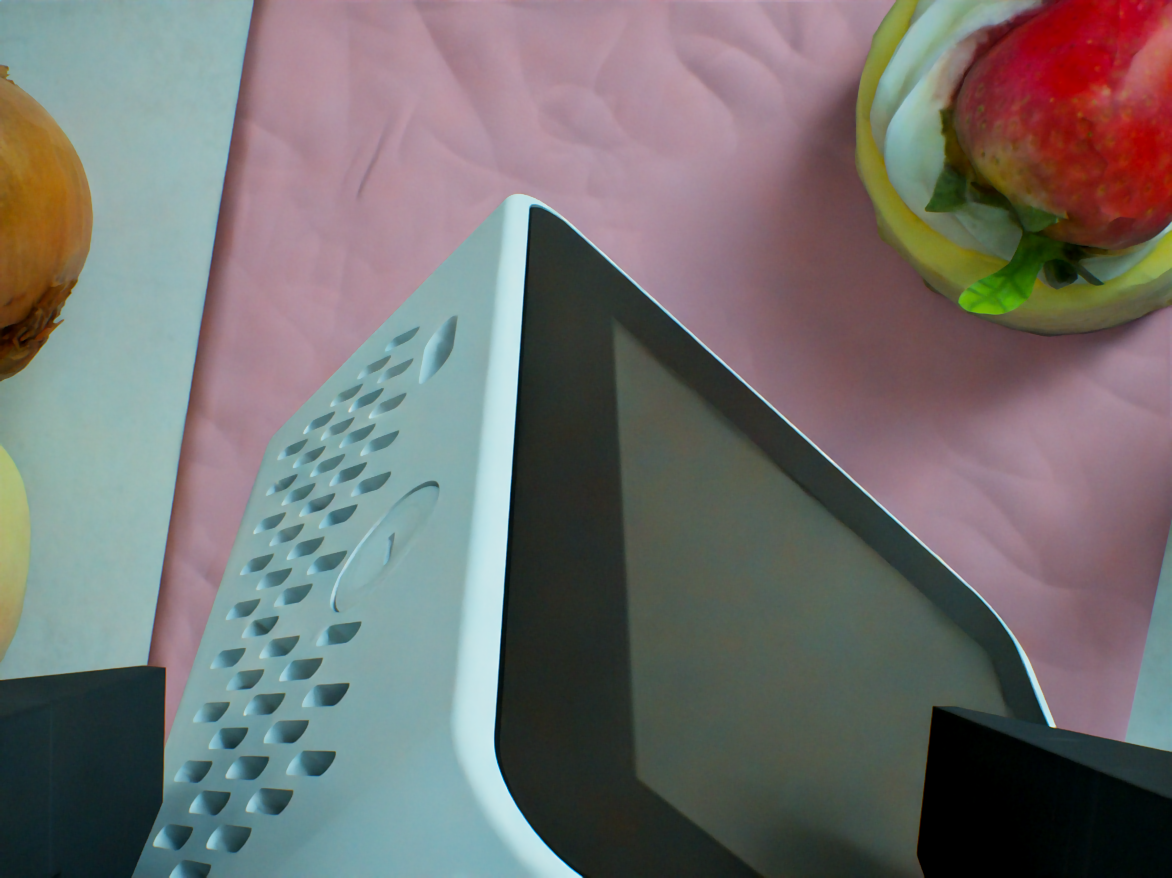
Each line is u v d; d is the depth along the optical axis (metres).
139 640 0.425
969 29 0.316
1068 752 0.095
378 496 0.122
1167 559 0.356
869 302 0.372
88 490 0.427
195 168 0.417
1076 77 0.295
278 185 0.410
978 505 0.366
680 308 0.383
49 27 0.427
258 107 0.411
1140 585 0.357
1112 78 0.293
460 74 0.396
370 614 0.106
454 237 0.398
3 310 0.377
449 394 0.125
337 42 0.405
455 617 0.094
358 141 0.404
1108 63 0.294
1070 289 0.322
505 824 0.082
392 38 0.401
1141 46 0.294
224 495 0.417
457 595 0.096
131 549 0.425
